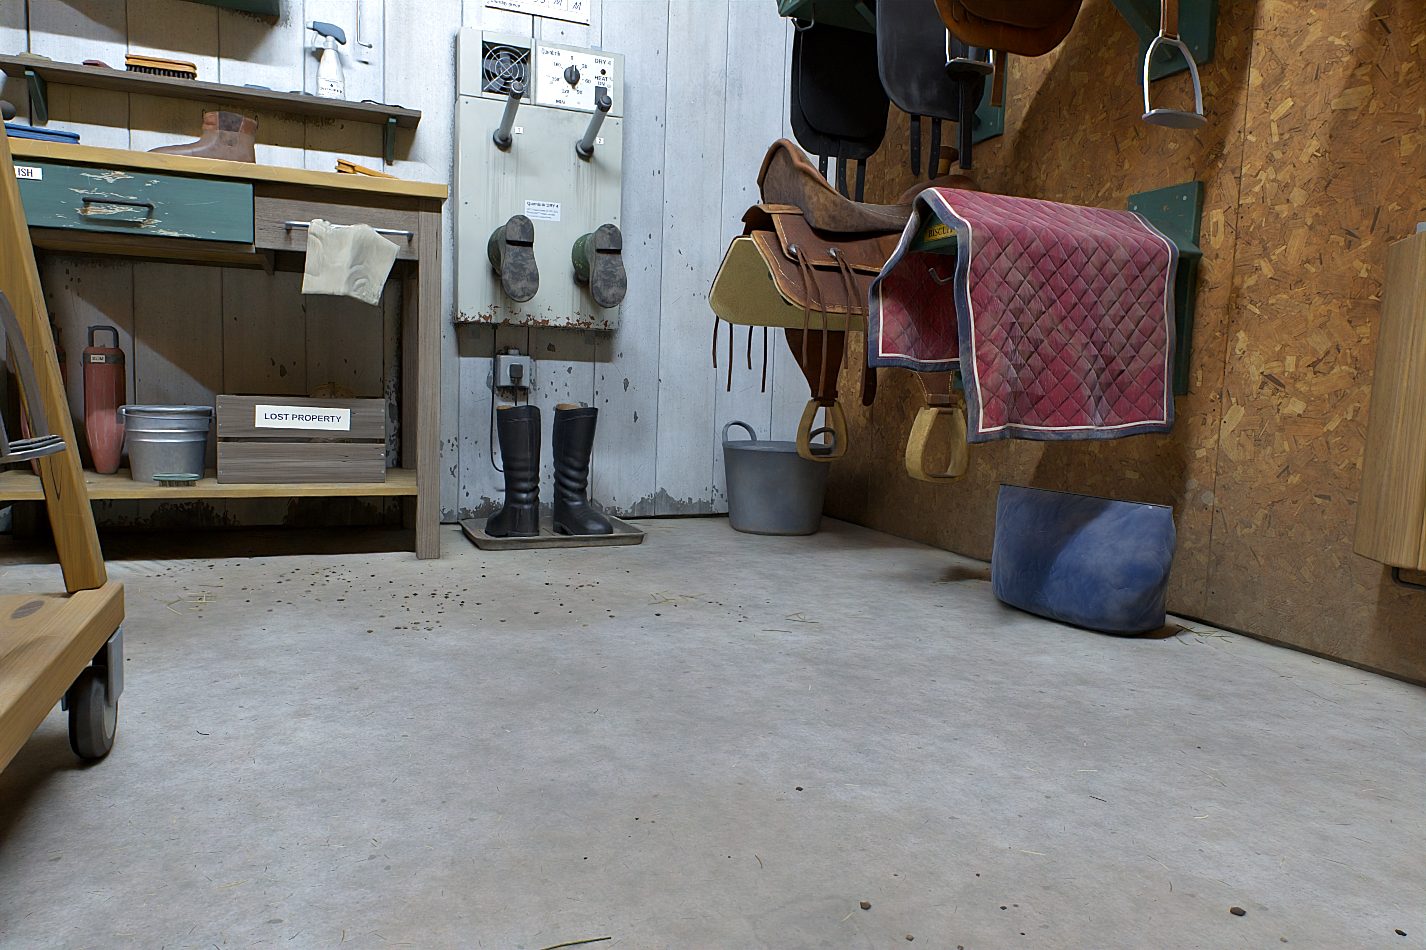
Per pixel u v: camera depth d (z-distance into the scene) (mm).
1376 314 1521
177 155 1927
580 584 2008
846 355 2046
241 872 815
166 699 1232
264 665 1387
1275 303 1682
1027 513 1891
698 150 2920
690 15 2869
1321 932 778
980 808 989
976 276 1587
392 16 2556
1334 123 1582
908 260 1826
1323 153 1600
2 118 1012
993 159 2384
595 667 1431
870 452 2924
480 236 2597
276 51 2459
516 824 919
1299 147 1639
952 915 785
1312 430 1620
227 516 2523
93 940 712
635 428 2931
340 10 2506
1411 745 1216
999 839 922
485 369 2741
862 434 2966
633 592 1948
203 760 1045
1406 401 1334
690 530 2796
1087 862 882
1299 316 1641
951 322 1871
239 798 955
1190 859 894
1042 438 1677
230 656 1425
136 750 1066
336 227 2027
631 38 2807
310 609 1722
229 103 2411
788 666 1469
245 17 2425
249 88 2326
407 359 2599
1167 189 1868
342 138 2538
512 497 2446
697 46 2886
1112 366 1725
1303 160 1633
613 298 2455
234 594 1816
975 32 1917
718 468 3051
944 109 2119
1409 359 1336
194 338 2453
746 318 2449
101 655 1095
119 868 815
